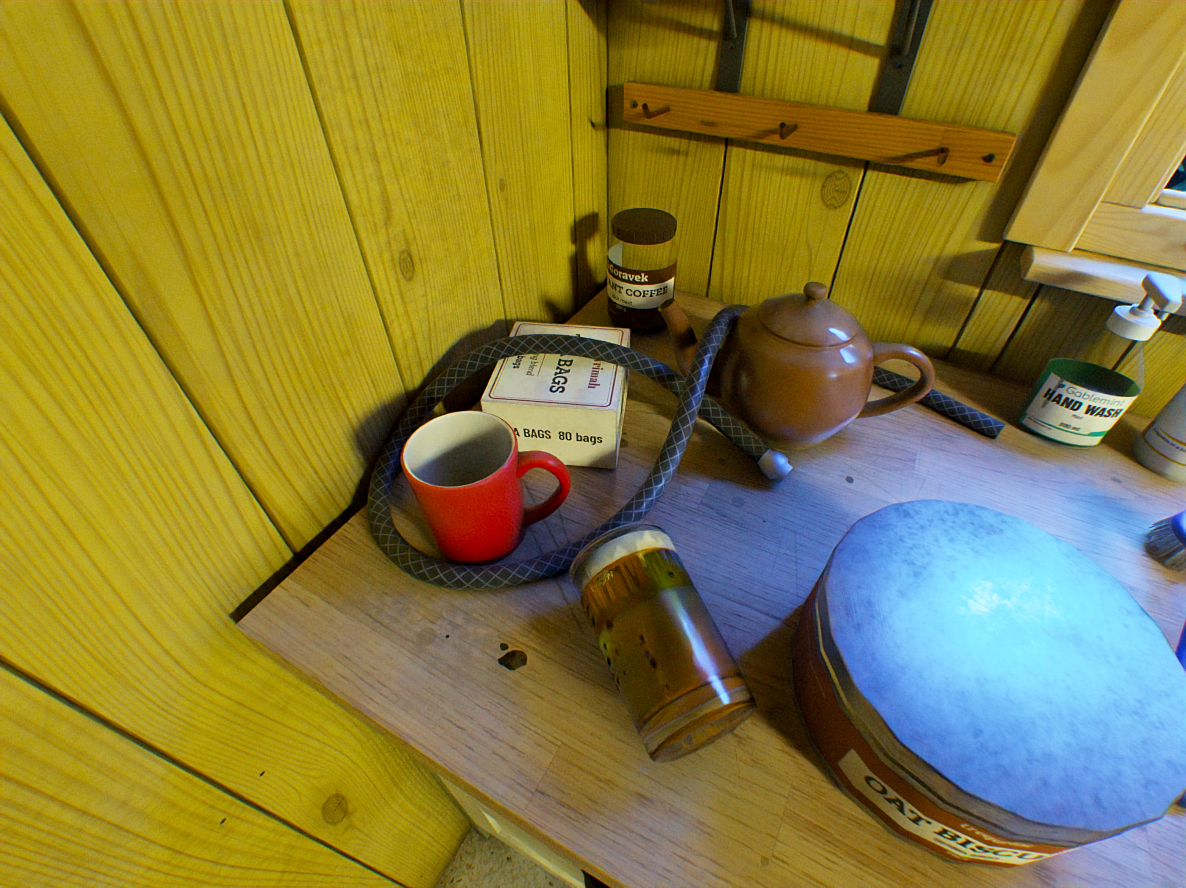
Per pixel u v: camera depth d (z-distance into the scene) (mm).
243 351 345
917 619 297
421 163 423
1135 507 472
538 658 370
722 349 503
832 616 298
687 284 730
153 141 266
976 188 516
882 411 507
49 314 252
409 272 450
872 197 563
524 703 348
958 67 467
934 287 589
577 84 568
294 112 323
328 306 391
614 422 458
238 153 304
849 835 298
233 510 375
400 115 391
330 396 419
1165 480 496
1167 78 402
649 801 309
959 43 457
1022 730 255
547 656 371
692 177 638
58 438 271
